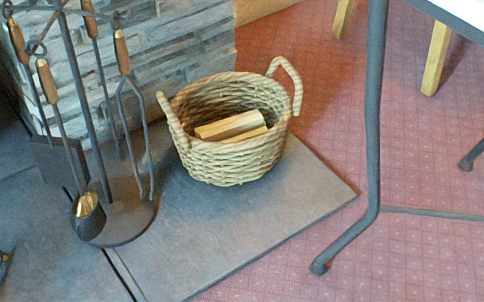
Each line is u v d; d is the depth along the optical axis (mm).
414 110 1569
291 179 1383
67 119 1366
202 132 1348
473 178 1400
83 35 1251
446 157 1449
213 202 1335
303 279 1209
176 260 1226
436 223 1308
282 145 1384
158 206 1327
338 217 1320
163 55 1428
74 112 1374
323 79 1660
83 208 1121
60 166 1223
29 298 1165
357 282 1203
